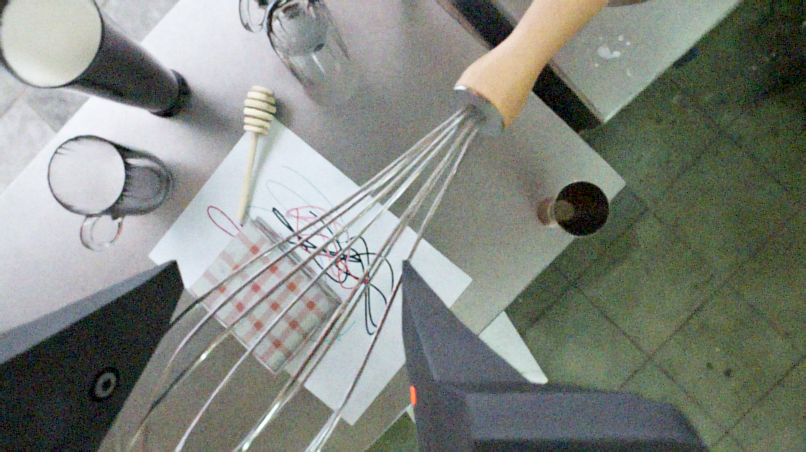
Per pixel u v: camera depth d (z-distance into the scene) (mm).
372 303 458
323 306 440
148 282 110
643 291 1176
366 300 458
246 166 449
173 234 465
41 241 472
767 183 1161
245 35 461
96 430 97
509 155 452
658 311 1175
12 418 78
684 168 1169
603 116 449
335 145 459
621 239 1177
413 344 96
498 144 453
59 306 472
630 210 1175
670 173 1170
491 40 536
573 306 1183
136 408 470
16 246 473
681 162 1169
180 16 464
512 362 1177
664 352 1176
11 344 81
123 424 470
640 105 1171
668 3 445
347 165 459
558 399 51
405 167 456
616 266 1178
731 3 443
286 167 460
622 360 1180
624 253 1177
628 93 447
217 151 464
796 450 1165
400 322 457
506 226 453
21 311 473
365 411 460
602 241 1178
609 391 54
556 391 54
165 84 418
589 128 483
